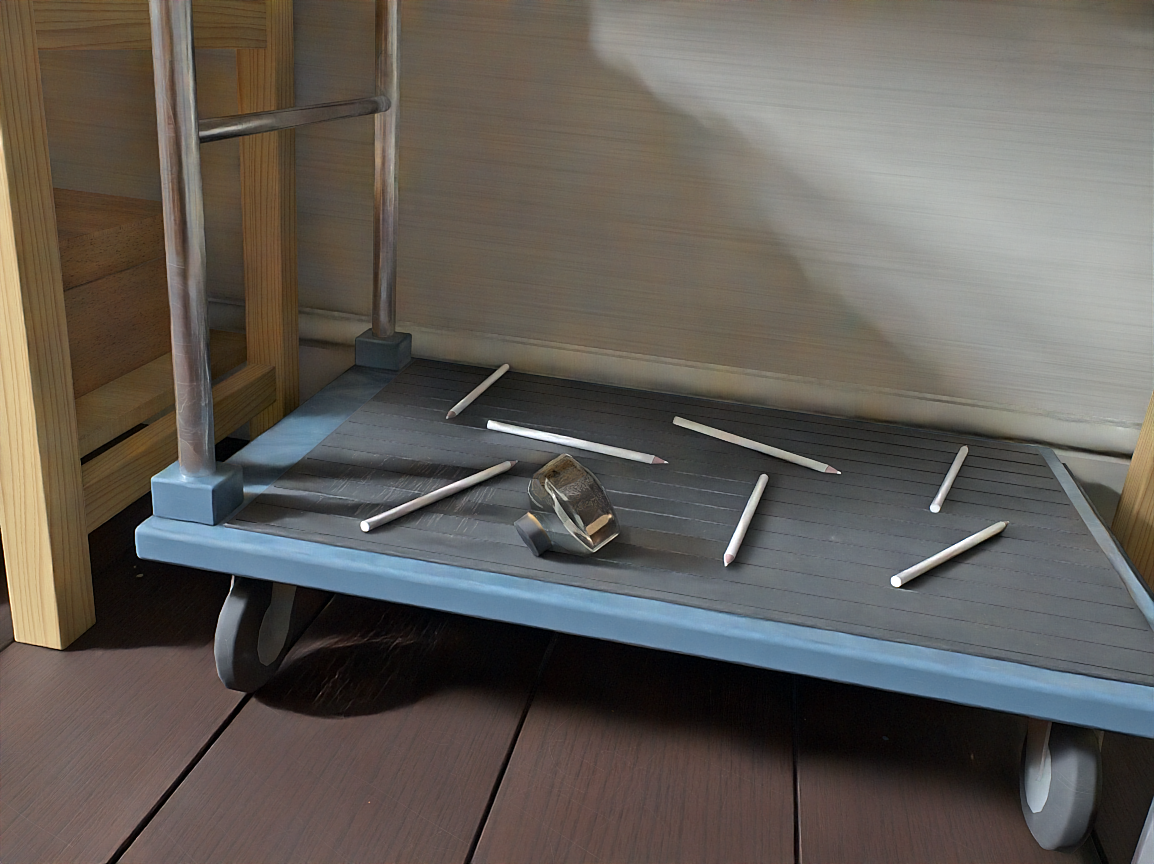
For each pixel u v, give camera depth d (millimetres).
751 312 1114
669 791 746
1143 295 1037
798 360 1123
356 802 708
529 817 709
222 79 1130
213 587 945
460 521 782
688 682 872
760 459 950
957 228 1046
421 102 1100
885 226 1058
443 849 676
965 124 1012
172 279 695
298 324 1189
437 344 1166
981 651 676
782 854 699
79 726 756
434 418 974
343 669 846
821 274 1086
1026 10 969
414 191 1135
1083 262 1036
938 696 667
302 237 1177
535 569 722
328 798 709
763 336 1120
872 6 991
